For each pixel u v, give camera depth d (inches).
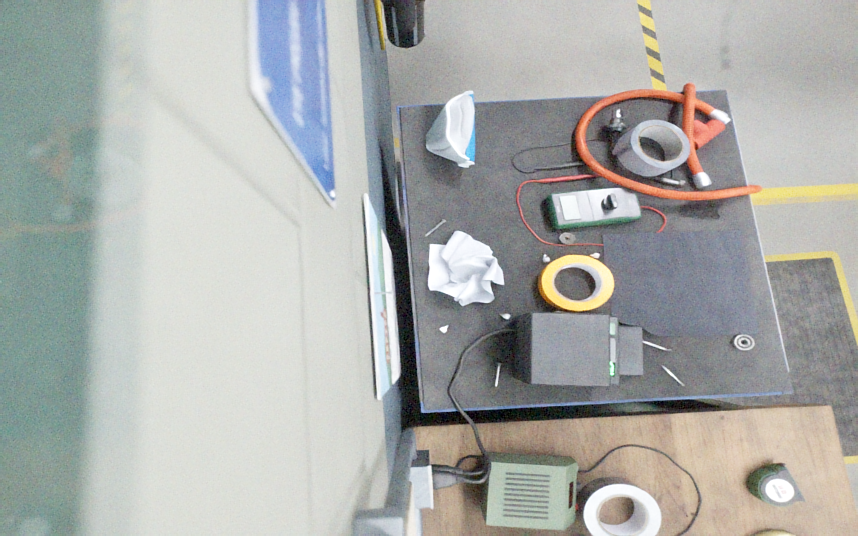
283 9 10.00
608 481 35.19
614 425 37.00
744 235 35.58
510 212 36.15
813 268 74.19
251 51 7.84
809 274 74.03
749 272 35.07
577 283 35.10
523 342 31.17
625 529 34.70
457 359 34.23
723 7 83.04
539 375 28.78
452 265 34.03
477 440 32.18
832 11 82.57
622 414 37.74
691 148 35.46
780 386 33.57
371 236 23.63
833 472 36.16
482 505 35.14
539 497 32.86
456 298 34.06
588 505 34.12
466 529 35.79
